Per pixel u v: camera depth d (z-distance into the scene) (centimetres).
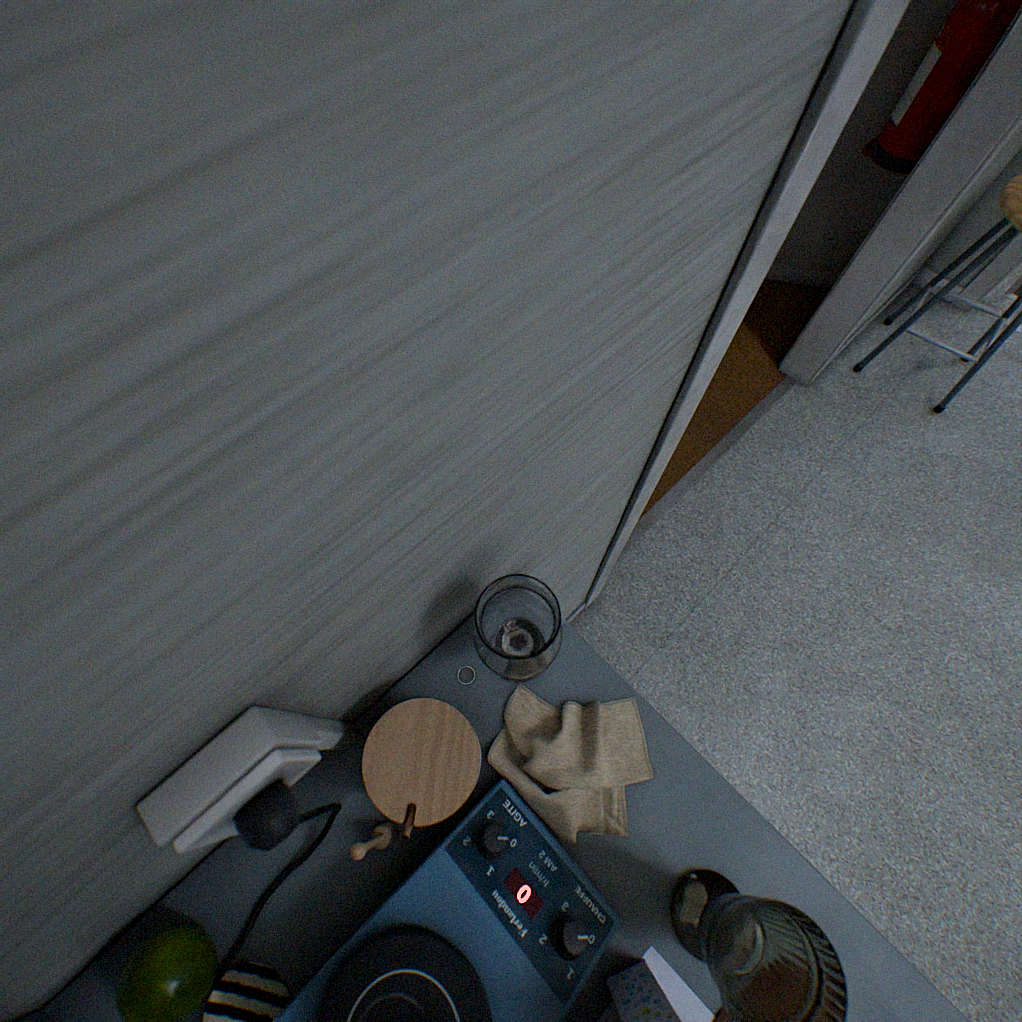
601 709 56.9
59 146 10.4
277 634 31.3
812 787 131.6
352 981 40.5
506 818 48.8
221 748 33.8
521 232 22.3
